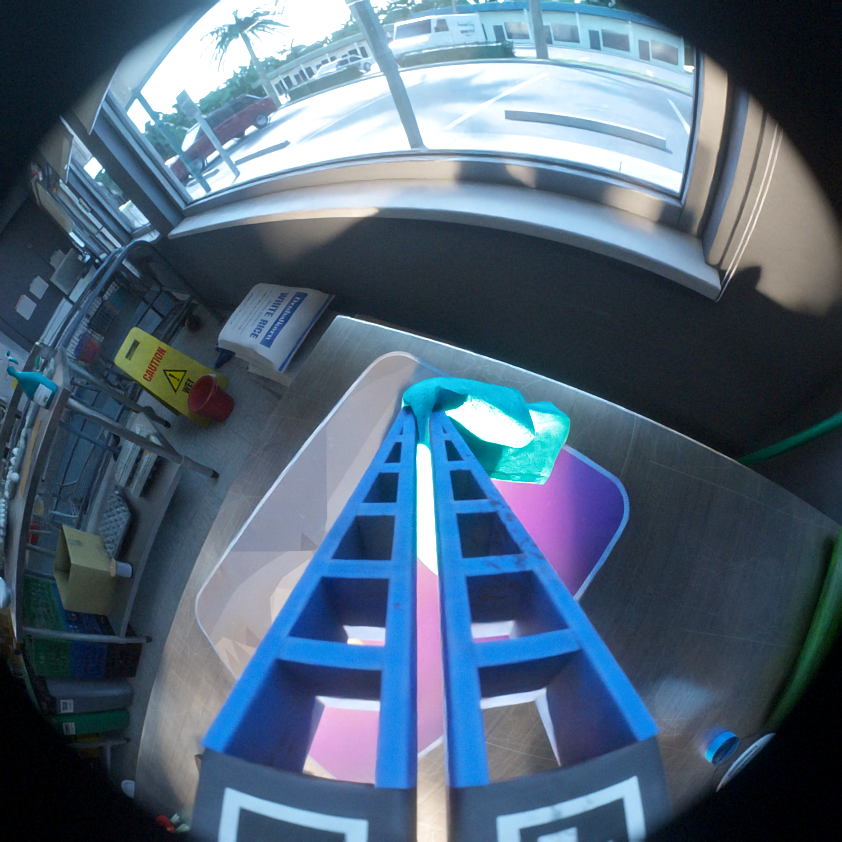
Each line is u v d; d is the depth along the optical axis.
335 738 0.153
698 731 0.087
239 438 1.447
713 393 0.546
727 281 0.294
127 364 1.133
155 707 0.182
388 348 0.265
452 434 0.086
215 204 0.936
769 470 0.444
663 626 0.137
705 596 0.133
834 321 0.175
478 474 0.067
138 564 1.057
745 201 0.196
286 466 0.248
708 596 0.132
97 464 1.343
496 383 0.229
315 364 0.280
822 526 0.101
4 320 1.872
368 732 0.152
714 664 0.109
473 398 0.106
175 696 0.186
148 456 1.173
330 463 0.236
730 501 0.149
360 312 1.145
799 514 0.118
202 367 1.482
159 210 0.970
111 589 1.024
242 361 1.657
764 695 0.071
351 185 0.646
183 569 1.260
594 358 0.730
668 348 0.546
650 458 0.180
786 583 0.105
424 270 0.772
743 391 0.470
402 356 0.256
